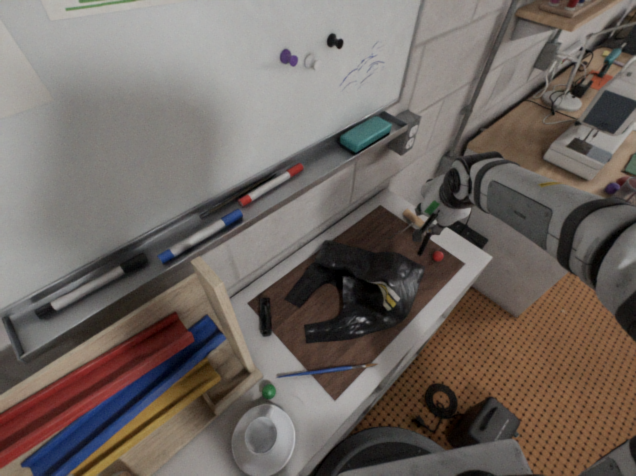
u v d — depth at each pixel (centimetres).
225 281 77.7
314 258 91.0
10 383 52.5
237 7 41.2
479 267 91.0
